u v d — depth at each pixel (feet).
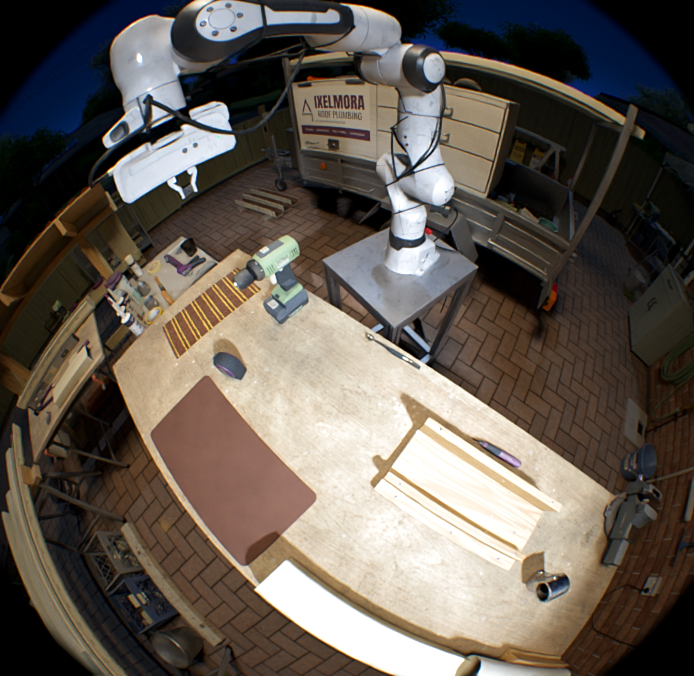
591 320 5.622
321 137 4.960
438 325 5.754
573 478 1.440
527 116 9.450
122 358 2.290
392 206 2.263
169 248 4.353
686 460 1.551
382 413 1.918
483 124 2.775
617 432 3.845
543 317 5.740
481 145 3.105
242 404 1.996
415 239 2.451
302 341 2.285
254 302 2.561
